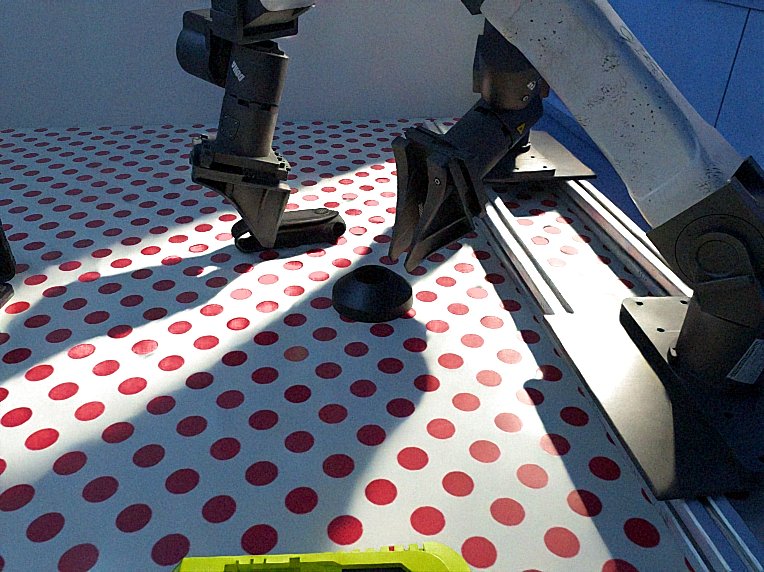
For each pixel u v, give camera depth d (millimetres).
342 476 427
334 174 916
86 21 1010
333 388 505
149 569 364
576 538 387
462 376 521
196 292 628
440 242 621
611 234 712
